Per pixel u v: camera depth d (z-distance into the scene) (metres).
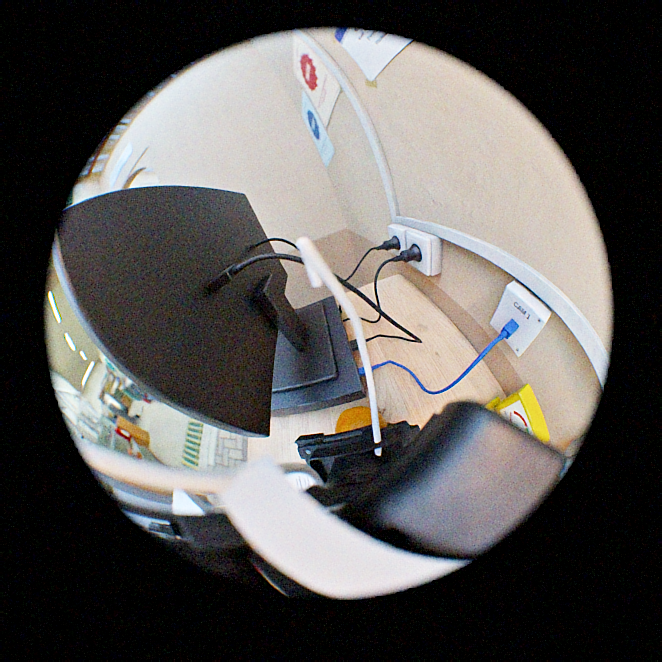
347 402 0.225
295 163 0.623
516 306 0.079
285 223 0.873
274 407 0.217
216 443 0.939
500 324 0.108
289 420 0.236
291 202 0.790
